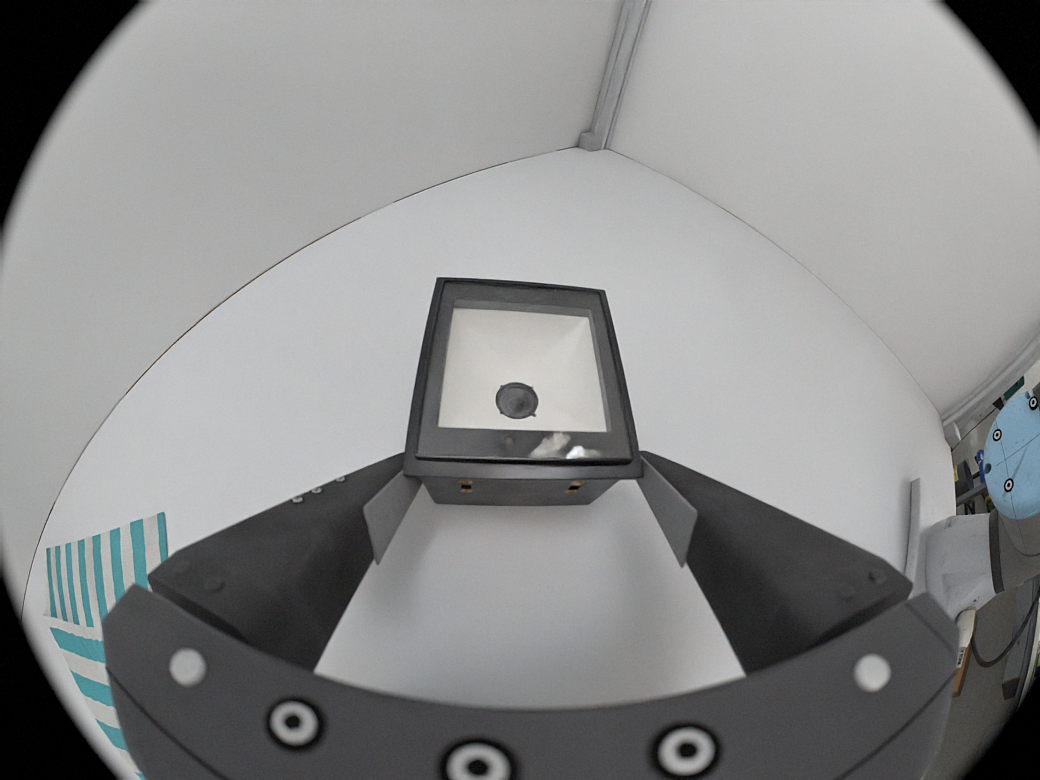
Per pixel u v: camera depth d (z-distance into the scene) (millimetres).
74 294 67
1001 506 68
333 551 69
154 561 105
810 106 249
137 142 61
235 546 53
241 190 168
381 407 193
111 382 130
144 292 135
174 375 171
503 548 165
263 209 198
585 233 322
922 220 223
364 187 269
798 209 367
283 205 212
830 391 273
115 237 87
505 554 164
